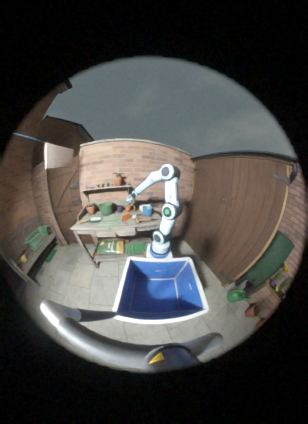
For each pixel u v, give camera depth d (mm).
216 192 796
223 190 679
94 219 730
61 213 852
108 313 93
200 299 214
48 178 480
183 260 536
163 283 661
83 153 621
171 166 358
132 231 741
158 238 558
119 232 705
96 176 855
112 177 941
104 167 841
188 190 1373
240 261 375
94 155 708
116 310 164
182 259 535
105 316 70
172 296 492
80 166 695
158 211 1371
